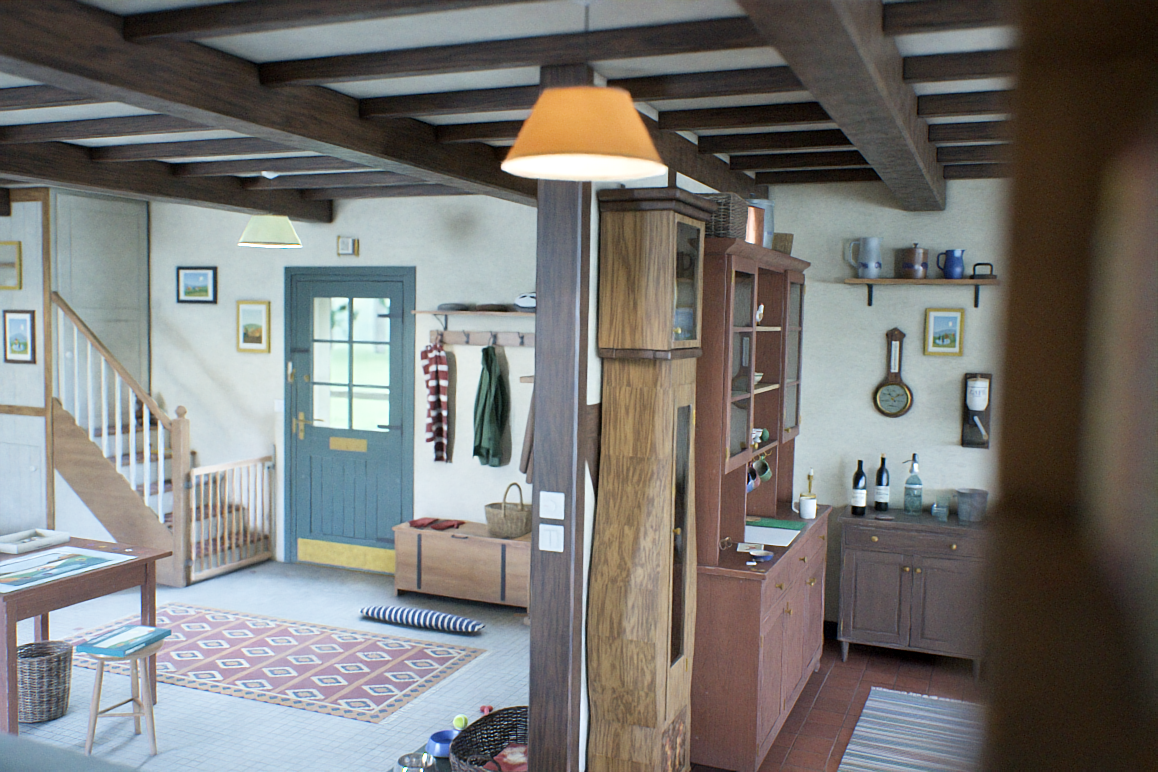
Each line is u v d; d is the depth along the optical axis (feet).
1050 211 2.145
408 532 21.318
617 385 11.550
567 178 8.330
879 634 17.619
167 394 25.431
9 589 13.003
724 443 12.793
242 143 15.755
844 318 18.874
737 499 14.243
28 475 23.518
